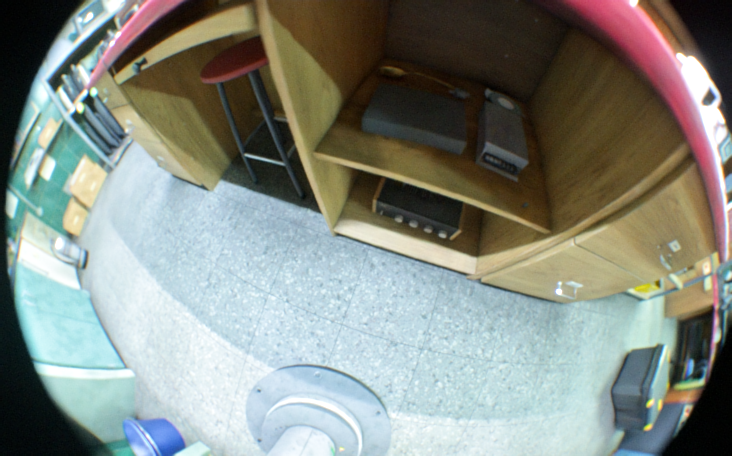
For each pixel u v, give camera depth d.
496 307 0.728
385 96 0.433
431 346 0.670
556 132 0.379
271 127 0.563
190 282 0.702
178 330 0.605
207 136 0.737
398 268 0.785
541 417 0.491
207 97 0.638
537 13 0.266
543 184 0.409
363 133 0.433
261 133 1.051
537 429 0.463
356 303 0.727
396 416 0.555
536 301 0.733
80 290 0.420
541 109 0.454
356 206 0.791
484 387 0.594
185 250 0.758
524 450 0.417
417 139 0.416
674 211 0.092
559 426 0.440
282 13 0.158
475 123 0.473
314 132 0.382
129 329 0.533
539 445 0.411
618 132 0.174
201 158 0.750
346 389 0.560
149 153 0.666
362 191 0.818
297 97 0.282
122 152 1.025
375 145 0.419
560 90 0.350
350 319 0.703
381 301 0.734
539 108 0.466
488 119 0.411
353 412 0.525
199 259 0.748
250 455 0.408
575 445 0.332
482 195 0.383
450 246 0.742
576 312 0.699
